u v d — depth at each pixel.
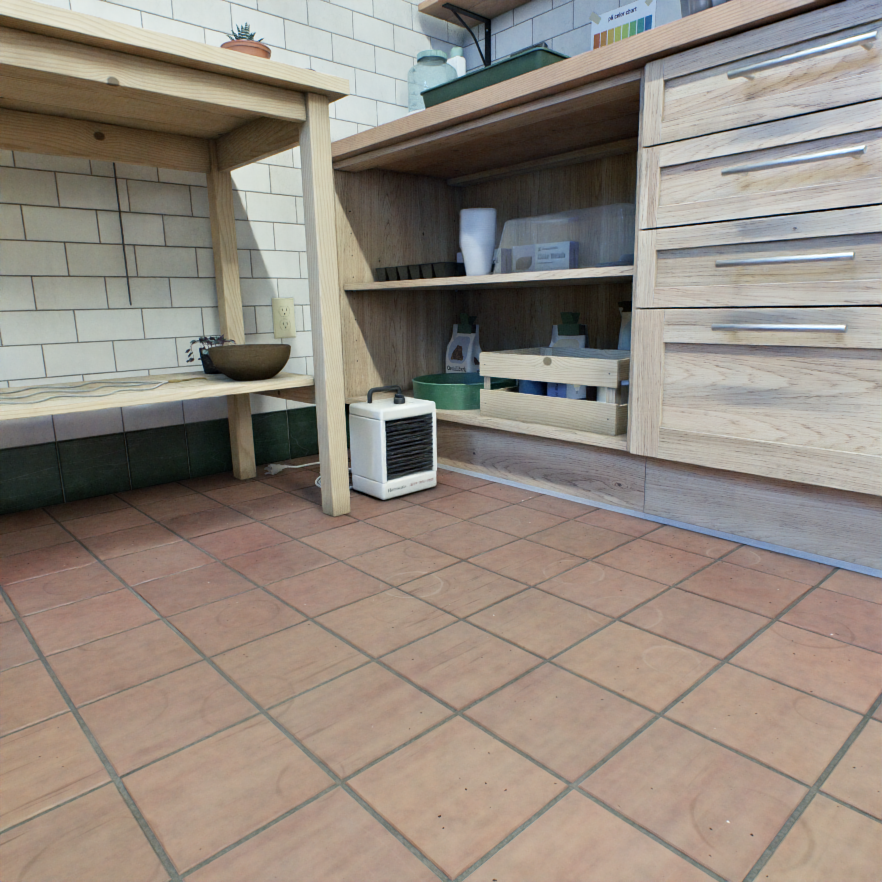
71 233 1.507
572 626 0.925
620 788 0.617
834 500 1.096
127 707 0.760
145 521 1.428
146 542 1.300
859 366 0.988
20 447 1.498
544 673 0.810
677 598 1.004
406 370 2.201
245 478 1.760
